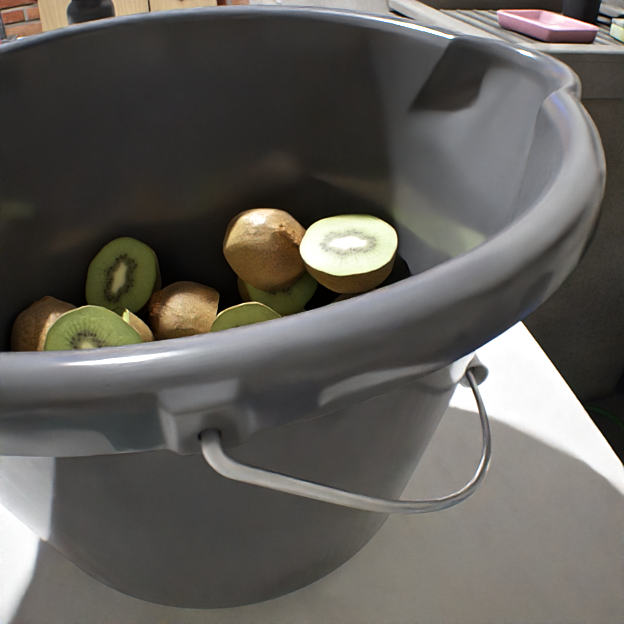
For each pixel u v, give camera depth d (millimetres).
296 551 238
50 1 2159
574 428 396
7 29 2307
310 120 378
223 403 106
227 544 208
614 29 904
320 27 345
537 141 226
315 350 111
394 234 361
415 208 349
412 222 354
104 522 186
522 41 863
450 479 368
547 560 320
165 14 353
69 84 347
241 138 397
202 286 386
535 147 228
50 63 334
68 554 247
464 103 306
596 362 1273
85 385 104
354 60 344
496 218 267
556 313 1124
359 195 383
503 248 134
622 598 298
